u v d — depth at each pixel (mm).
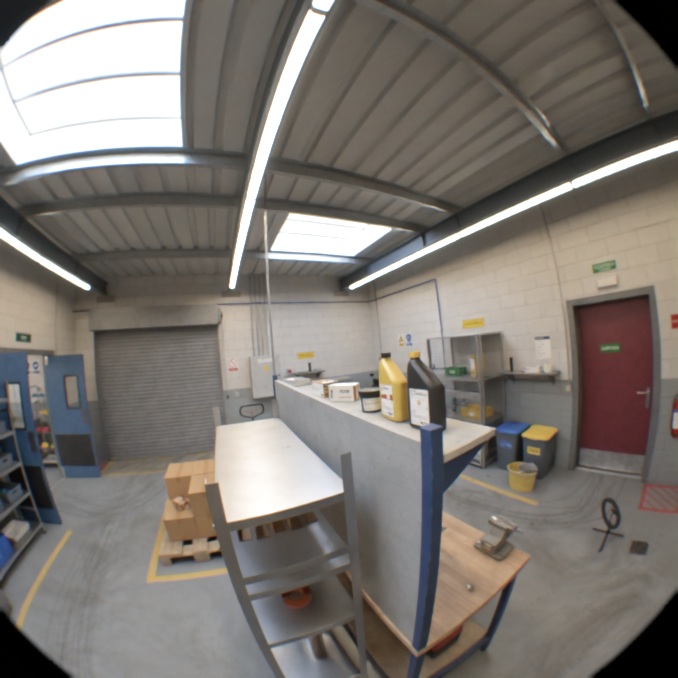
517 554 759
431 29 791
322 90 1324
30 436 1621
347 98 1405
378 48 1005
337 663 744
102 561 1336
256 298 5311
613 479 1694
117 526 1934
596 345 2206
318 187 2505
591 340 2265
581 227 2142
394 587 597
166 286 4550
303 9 576
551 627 592
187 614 1075
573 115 1214
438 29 822
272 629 558
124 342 4100
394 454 618
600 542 1049
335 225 4125
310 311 5802
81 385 3036
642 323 1669
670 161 876
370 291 6436
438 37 817
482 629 736
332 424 974
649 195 1281
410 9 717
